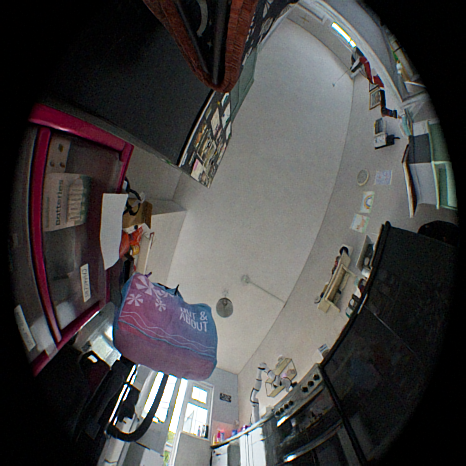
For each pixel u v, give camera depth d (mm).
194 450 987
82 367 162
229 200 2145
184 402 1738
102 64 69
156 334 387
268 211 2174
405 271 324
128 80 148
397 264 398
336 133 1890
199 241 2251
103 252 197
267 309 2476
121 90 147
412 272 269
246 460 590
